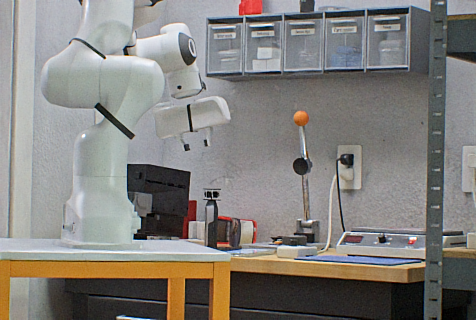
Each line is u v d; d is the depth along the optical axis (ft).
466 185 10.355
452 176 10.439
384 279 8.750
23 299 10.242
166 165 12.010
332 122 11.057
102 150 8.164
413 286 9.156
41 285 10.514
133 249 7.907
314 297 9.147
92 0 8.496
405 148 10.674
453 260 8.313
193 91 10.465
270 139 11.394
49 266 7.492
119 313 10.088
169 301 9.149
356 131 10.928
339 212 10.999
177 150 11.945
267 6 11.445
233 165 11.602
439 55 8.393
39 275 7.478
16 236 10.159
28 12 10.251
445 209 10.466
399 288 8.940
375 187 10.817
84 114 10.983
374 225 10.814
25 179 10.245
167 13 12.046
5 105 10.169
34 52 10.322
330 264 8.981
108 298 10.152
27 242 8.469
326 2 11.118
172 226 10.813
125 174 8.301
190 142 11.866
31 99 10.297
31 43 10.288
